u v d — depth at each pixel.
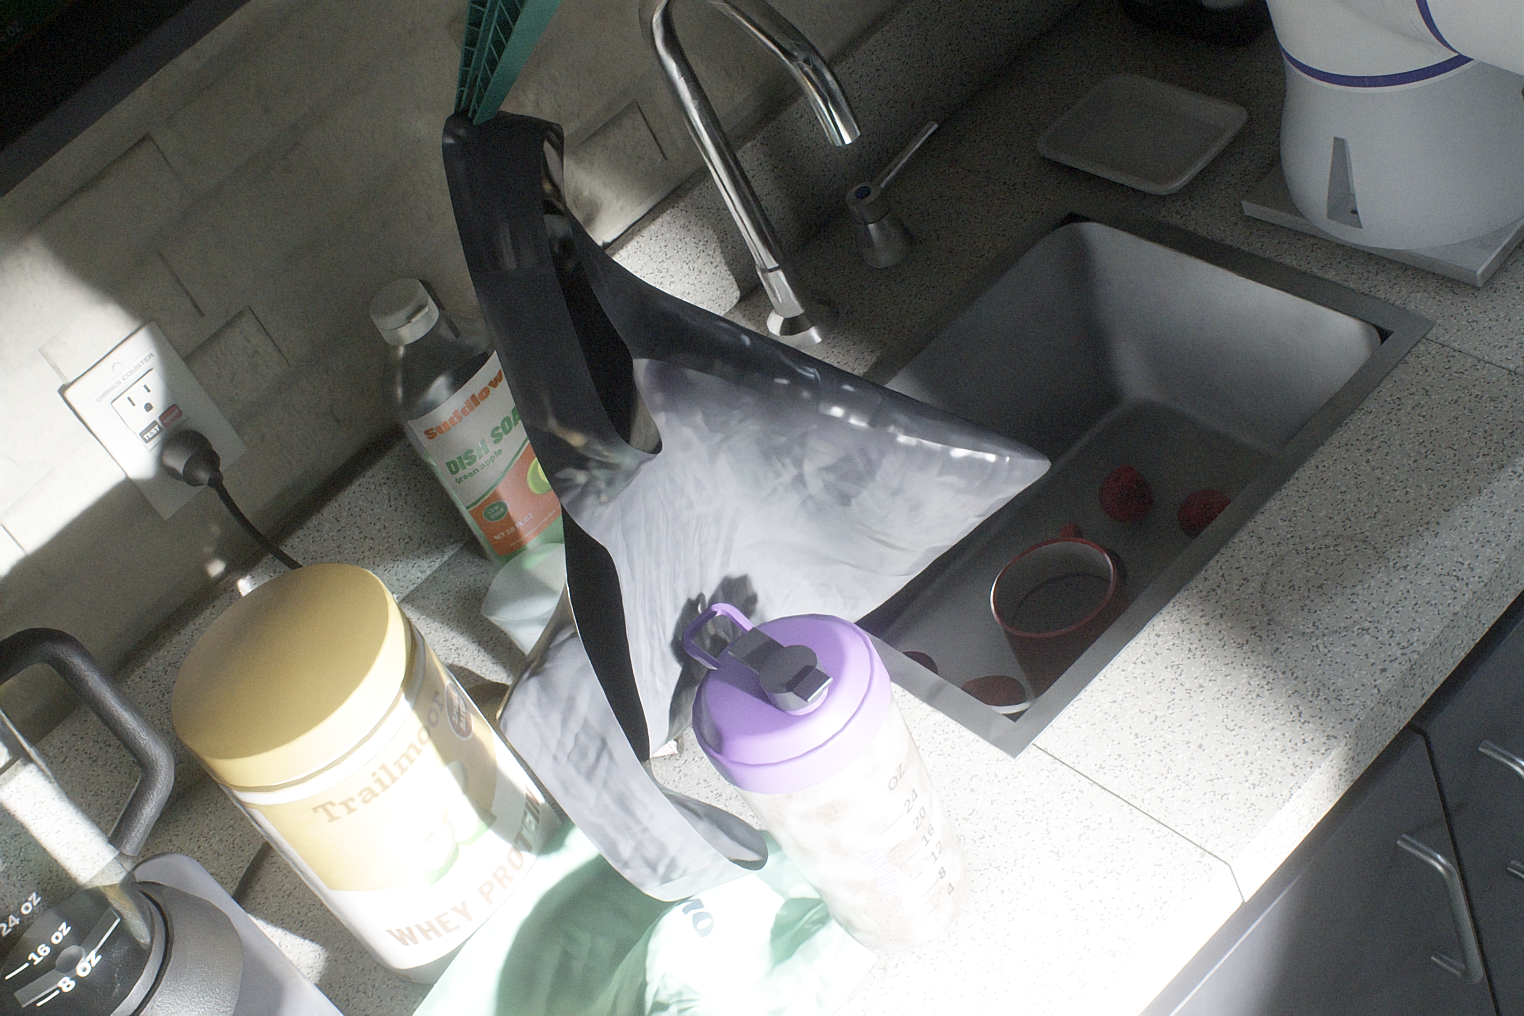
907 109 1.604
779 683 0.992
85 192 1.267
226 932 1.109
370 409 1.443
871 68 1.570
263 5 1.298
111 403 1.314
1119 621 1.214
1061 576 1.394
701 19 1.493
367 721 1.097
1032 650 1.336
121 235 1.289
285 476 1.419
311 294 1.384
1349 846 1.208
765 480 1.073
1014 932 1.096
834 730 0.998
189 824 1.407
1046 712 1.189
